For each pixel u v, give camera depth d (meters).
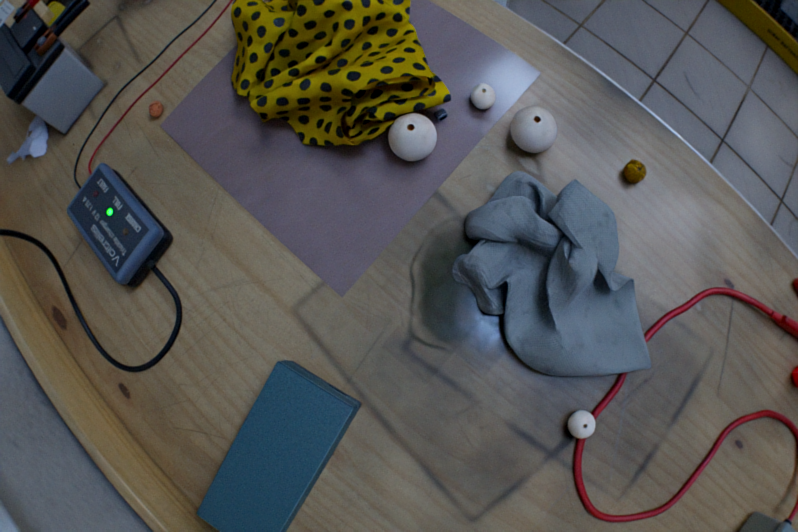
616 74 1.452
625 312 0.438
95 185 0.458
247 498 0.392
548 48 0.499
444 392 0.441
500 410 0.435
